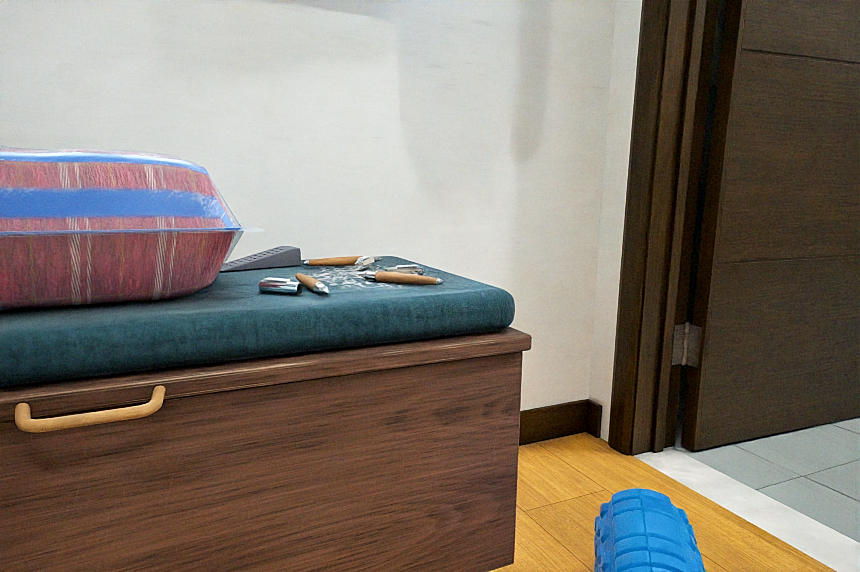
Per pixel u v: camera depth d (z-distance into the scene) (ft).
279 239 3.383
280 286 2.111
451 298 2.188
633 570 2.308
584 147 4.200
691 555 2.507
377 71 3.464
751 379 4.392
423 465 2.219
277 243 3.382
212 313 1.844
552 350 4.392
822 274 4.502
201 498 1.878
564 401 4.528
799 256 4.365
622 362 4.199
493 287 2.335
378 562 2.206
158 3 2.938
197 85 3.070
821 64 4.103
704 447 4.316
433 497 2.264
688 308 4.942
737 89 3.843
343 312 1.999
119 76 2.919
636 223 3.993
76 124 2.877
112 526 1.779
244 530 1.958
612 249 4.281
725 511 3.551
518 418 2.378
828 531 3.378
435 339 2.199
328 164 3.431
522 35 3.835
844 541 3.289
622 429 4.247
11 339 1.608
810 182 4.271
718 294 4.104
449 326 2.177
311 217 3.441
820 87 4.139
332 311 1.985
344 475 2.083
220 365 1.861
